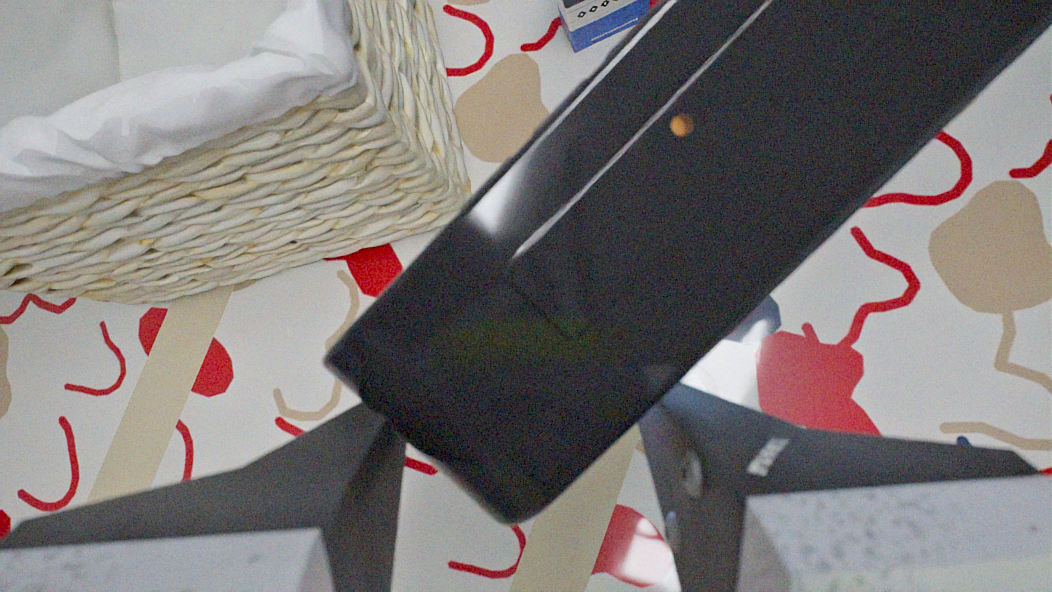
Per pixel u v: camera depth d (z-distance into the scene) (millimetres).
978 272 343
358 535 82
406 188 325
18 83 363
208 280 392
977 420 332
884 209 357
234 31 436
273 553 64
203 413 410
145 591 60
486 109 410
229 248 347
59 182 226
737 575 74
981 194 349
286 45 194
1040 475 74
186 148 224
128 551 65
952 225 349
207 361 416
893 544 62
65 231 276
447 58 421
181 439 410
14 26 367
